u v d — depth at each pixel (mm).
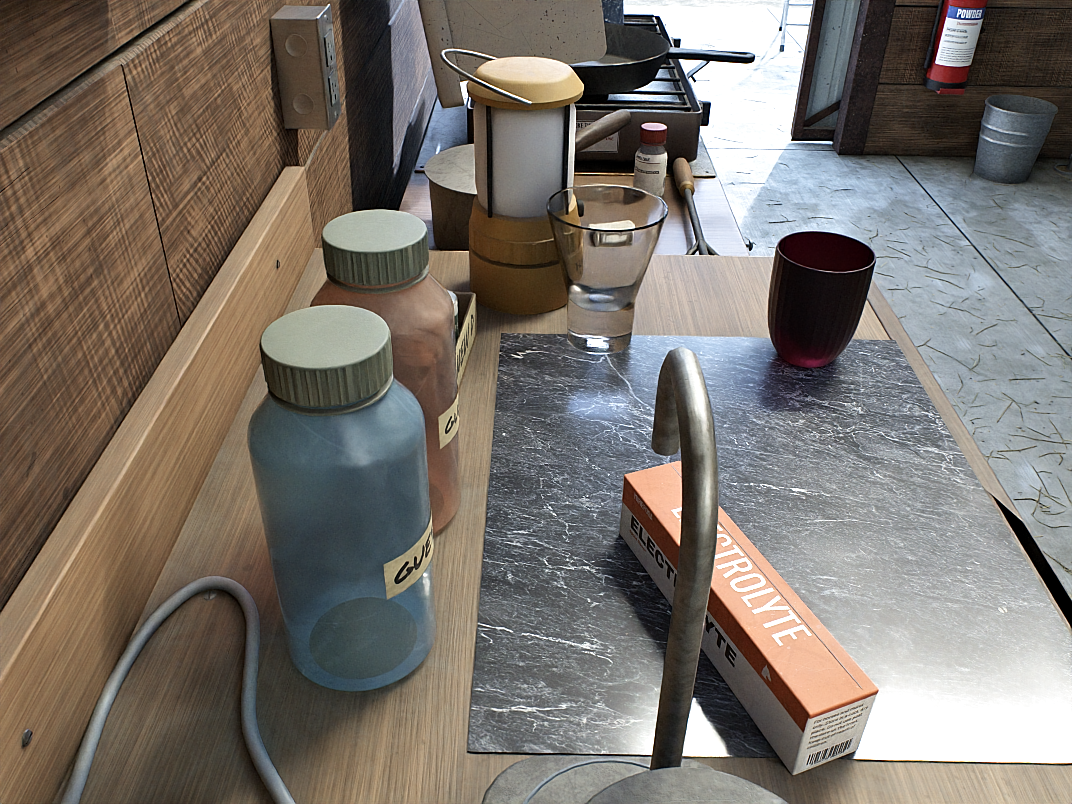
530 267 859
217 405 700
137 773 484
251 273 777
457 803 472
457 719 513
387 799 474
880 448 719
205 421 675
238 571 604
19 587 467
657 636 562
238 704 520
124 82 590
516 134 796
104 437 571
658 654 551
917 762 495
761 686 497
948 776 489
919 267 2979
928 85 3536
